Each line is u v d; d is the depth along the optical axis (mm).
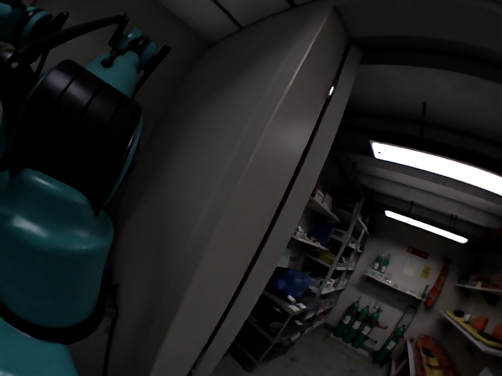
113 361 426
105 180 119
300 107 373
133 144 137
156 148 727
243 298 395
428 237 2374
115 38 279
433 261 2173
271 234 409
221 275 345
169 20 747
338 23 400
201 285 318
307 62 354
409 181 1862
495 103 427
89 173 109
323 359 1835
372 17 341
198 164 449
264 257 405
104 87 115
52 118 78
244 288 397
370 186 2301
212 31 821
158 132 806
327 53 393
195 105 630
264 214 380
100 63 143
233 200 320
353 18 380
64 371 51
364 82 1062
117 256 630
